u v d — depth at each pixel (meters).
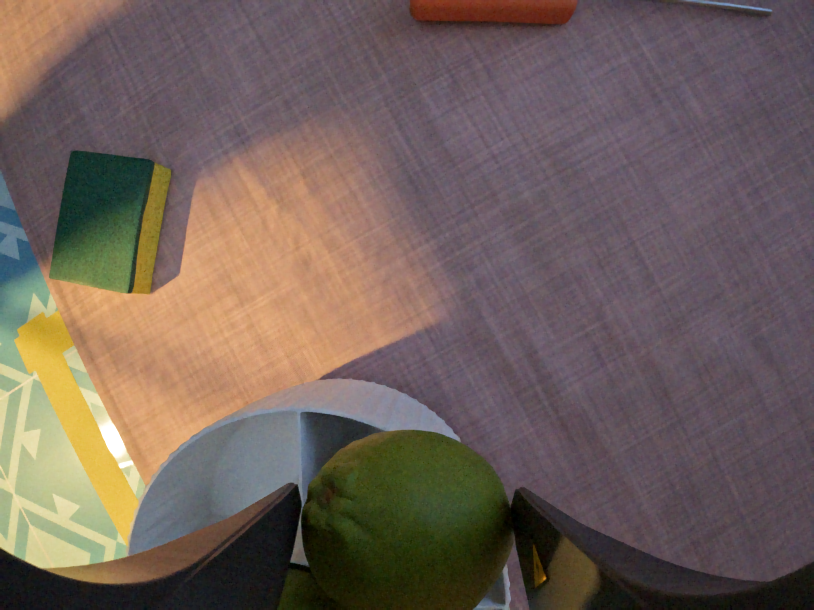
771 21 0.267
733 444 0.270
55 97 0.297
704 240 0.271
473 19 0.268
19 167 0.299
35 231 0.298
